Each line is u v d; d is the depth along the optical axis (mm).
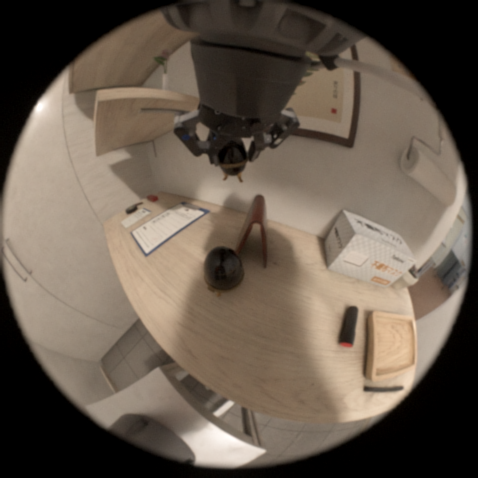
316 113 120
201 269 207
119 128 127
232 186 339
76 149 148
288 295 165
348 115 90
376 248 116
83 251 297
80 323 219
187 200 454
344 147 137
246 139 233
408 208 91
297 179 232
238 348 108
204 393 340
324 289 163
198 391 347
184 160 371
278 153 219
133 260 212
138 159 437
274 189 277
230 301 162
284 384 65
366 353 57
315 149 173
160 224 316
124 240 264
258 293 171
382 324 74
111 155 307
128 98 57
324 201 222
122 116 90
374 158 109
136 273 187
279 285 180
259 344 112
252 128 87
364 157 122
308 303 149
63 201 170
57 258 162
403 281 92
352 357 64
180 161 383
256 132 94
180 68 135
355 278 167
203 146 123
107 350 343
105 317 399
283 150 210
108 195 368
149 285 172
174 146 352
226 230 297
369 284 147
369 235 124
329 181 193
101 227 374
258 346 109
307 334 113
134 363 391
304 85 93
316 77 71
